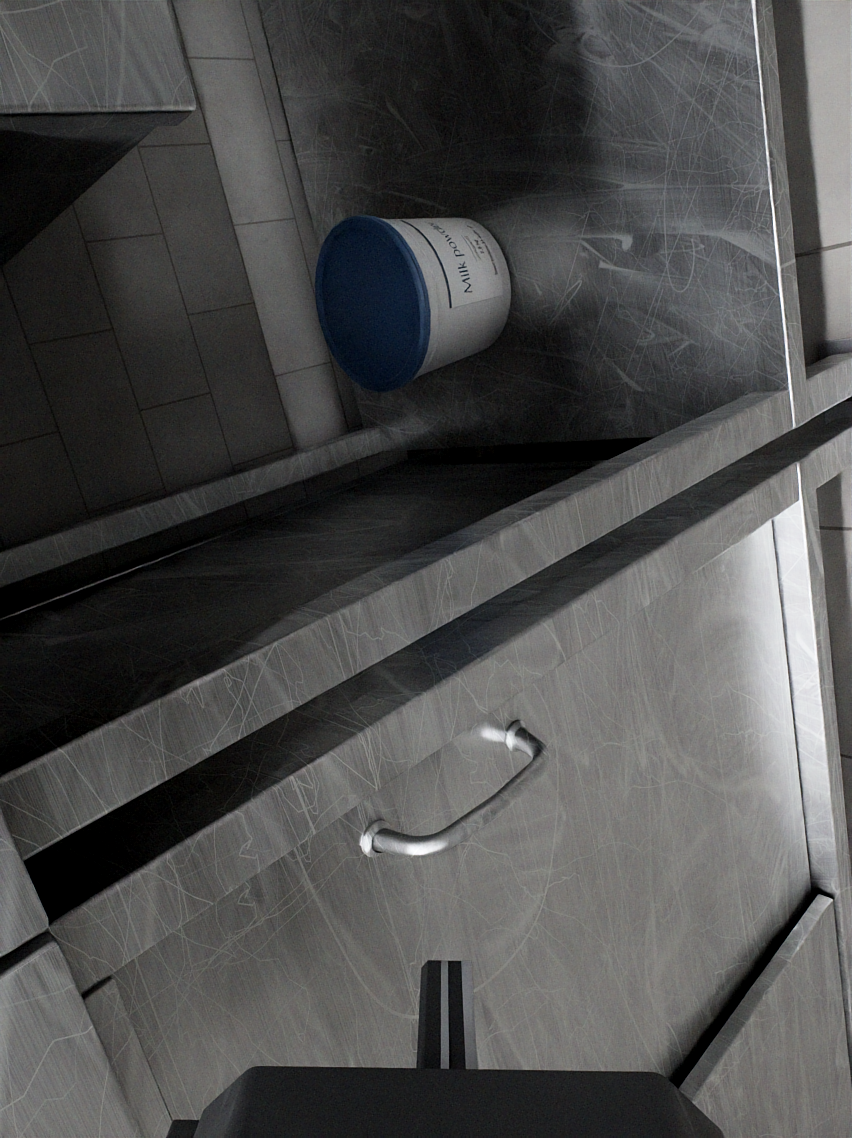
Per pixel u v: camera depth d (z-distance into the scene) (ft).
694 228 2.252
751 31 1.972
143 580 2.774
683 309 2.362
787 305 2.155
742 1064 2.326
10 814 0.969
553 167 2.521
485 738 1.629
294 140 3.418
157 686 1.129
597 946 1.935
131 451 3.192
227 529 3.283
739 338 2.266
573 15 2.299
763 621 2.380
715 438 1.972
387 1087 0.548
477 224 2.798
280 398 3.615
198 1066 1.252
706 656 2.178
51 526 3.014
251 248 3.473
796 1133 2.615
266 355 3.555
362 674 1.556
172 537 3.327
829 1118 2.794
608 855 1.939
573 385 2.762
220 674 1.139
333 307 2.830
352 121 3.117
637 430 2.631
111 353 3.116
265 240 3.514
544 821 1.770
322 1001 1.402
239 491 3.249
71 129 0.968
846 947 2.740
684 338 2.392
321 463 3.497
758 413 2.104
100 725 1.041
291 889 1.344
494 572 1.492
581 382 2.732
